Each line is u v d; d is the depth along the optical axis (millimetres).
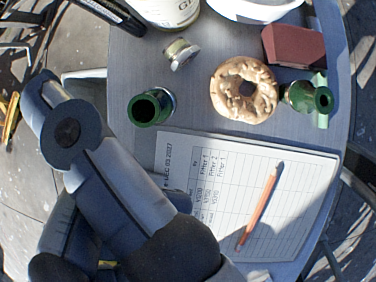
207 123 286
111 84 284
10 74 1194
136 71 276
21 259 1993
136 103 182
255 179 296
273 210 307
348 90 245
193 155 295
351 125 1061
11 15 617
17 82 1208
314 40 191
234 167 294
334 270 746
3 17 519
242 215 314
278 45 201
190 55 229
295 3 139
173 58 237
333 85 248
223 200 309
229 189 304
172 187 311
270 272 355
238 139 284
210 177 301
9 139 1302
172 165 302
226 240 330
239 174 296
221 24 246
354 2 729
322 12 213
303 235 317
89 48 1105
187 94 278
